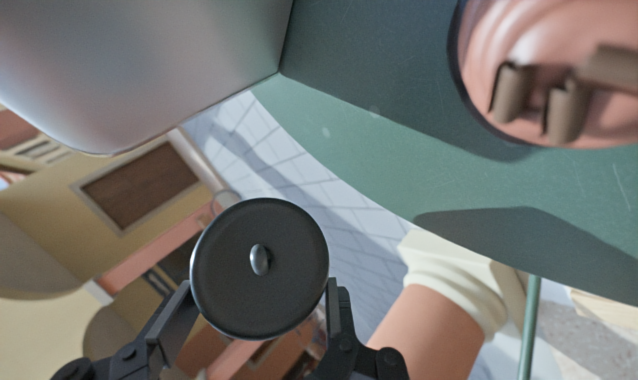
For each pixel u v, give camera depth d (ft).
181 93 0.479
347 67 0.505
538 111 0.169
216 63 0.480
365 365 0.334
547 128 0.170
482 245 0.541
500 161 0.401
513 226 0.457
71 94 0.333
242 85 0.607
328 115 0.645
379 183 0.668
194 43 0.405
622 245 0.352
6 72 0.273
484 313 3.332
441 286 3.562
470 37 0.204
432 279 3.672
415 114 0.460
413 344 3.166
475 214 0.503
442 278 3.631
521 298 3.640
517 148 0.372
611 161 0.305
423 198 0.582
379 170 0.634
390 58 0.427
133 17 0.309
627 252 0.353
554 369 4.352
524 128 0.181
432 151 0.483
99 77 0.340
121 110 0.411
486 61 0.176
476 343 3.287
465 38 0.226
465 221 0.533
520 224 0.445
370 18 0.409
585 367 3.803
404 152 0.536
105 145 0.456
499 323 3.474
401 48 0.403
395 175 0.603
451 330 3.231
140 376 0.305
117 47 0.325
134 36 0.328
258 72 0.610
